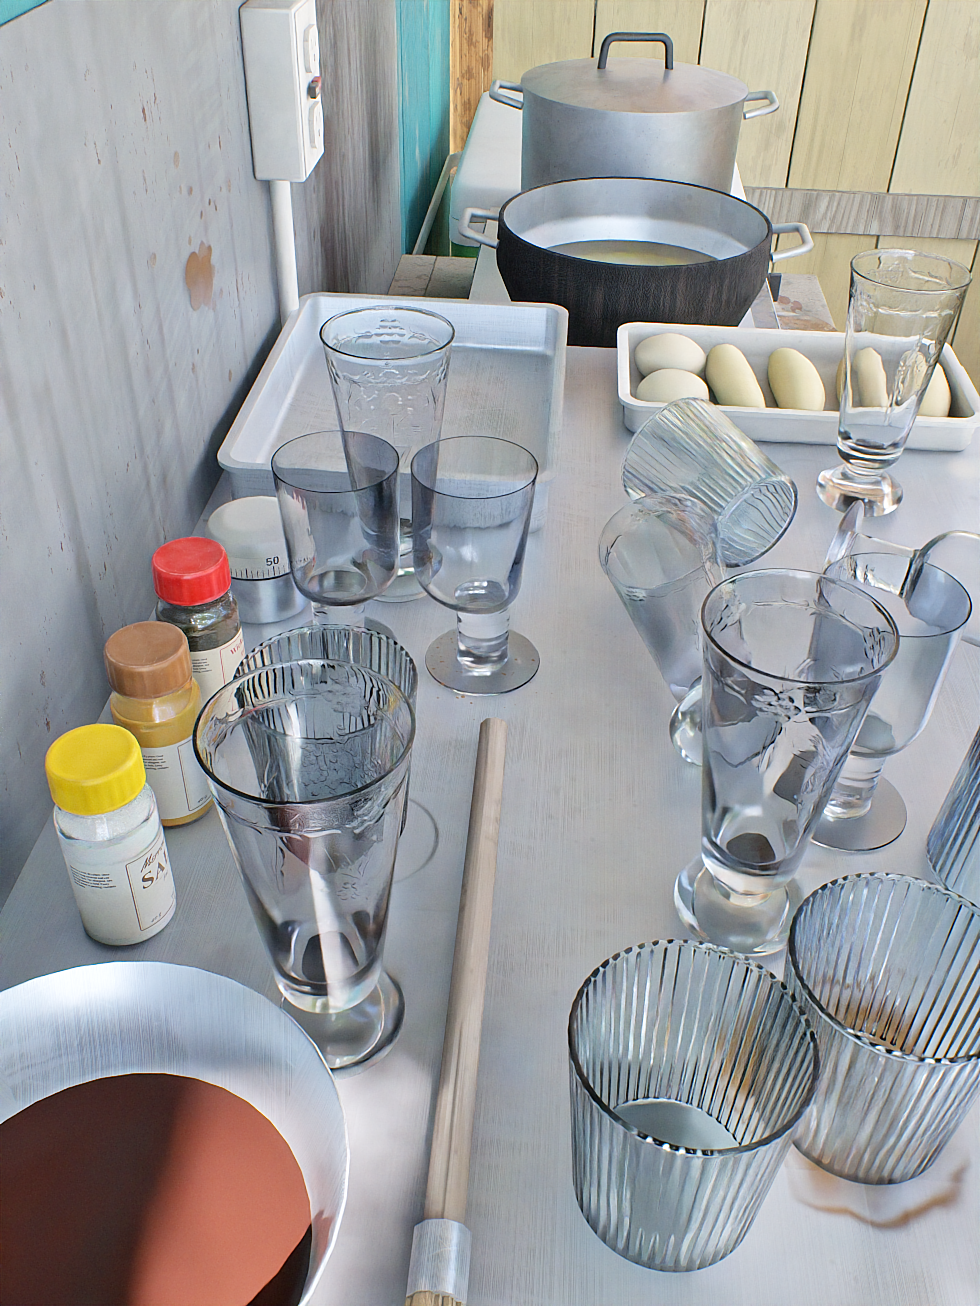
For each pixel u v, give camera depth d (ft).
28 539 1.898
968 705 2.329
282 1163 1.464
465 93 7.805
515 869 1.976
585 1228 1.512
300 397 3.276
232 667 2.161
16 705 1.893
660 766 2.176
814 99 7.724
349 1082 1.665
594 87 4.507
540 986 1.797
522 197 4.135
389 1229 1.506
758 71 7.651
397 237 5.638
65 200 1.956
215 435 2.885
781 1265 1.481
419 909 1.906
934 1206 1.542
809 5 7.408
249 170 3.036
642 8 7.486
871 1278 1.471
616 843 2.026
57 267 1.942
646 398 3.169
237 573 2.403
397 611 2.531
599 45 7.629
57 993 1.486
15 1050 1.486
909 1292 1.459
